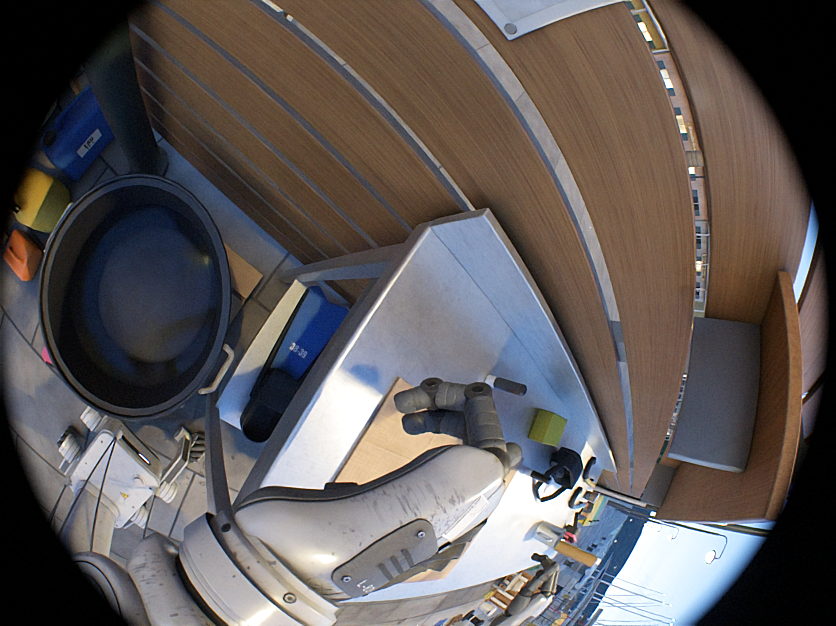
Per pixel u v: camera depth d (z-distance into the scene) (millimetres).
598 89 133
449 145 269
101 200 336
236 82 287
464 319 414
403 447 364
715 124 84
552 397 625
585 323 400
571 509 1002
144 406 440
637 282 268
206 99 347
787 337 81
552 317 397
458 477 97
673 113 106
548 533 713
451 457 102
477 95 198
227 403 766
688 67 67
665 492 656
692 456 161
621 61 102
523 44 134
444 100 219
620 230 232
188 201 467
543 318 395
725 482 143
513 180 266
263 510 70
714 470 204
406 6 137
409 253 351
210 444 517
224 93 319
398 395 172
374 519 82
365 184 415
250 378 811
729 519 91
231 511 352
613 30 84
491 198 306
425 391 170
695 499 239
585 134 175
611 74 116
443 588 492
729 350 176
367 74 223
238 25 179
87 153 415
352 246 634
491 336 455
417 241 356
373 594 365
